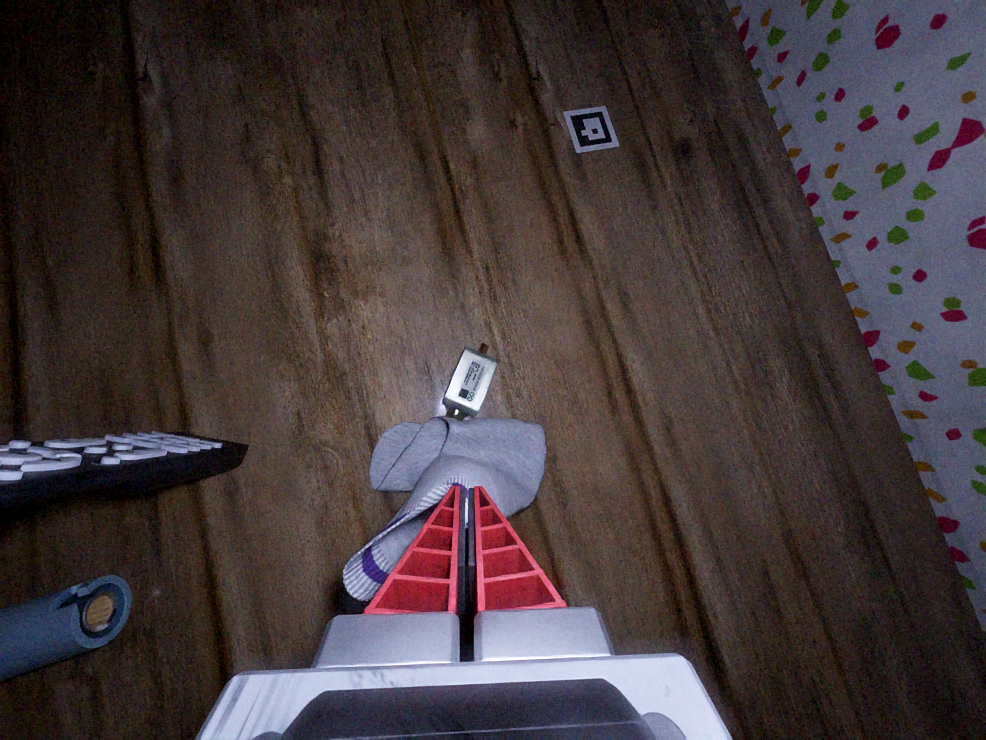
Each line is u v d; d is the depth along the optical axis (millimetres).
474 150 294
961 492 272
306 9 297
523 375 268
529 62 316
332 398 249
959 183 237
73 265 243
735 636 255
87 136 258
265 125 276
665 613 252
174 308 246
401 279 269
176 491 228
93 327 238
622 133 315
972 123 226
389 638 66
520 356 270
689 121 326
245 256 258
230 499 231
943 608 277
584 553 252
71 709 204
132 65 271
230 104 276
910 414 291
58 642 180
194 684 213
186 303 248
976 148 227
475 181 290
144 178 258
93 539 219
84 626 189
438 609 85
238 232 260
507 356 269
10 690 202
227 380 243
